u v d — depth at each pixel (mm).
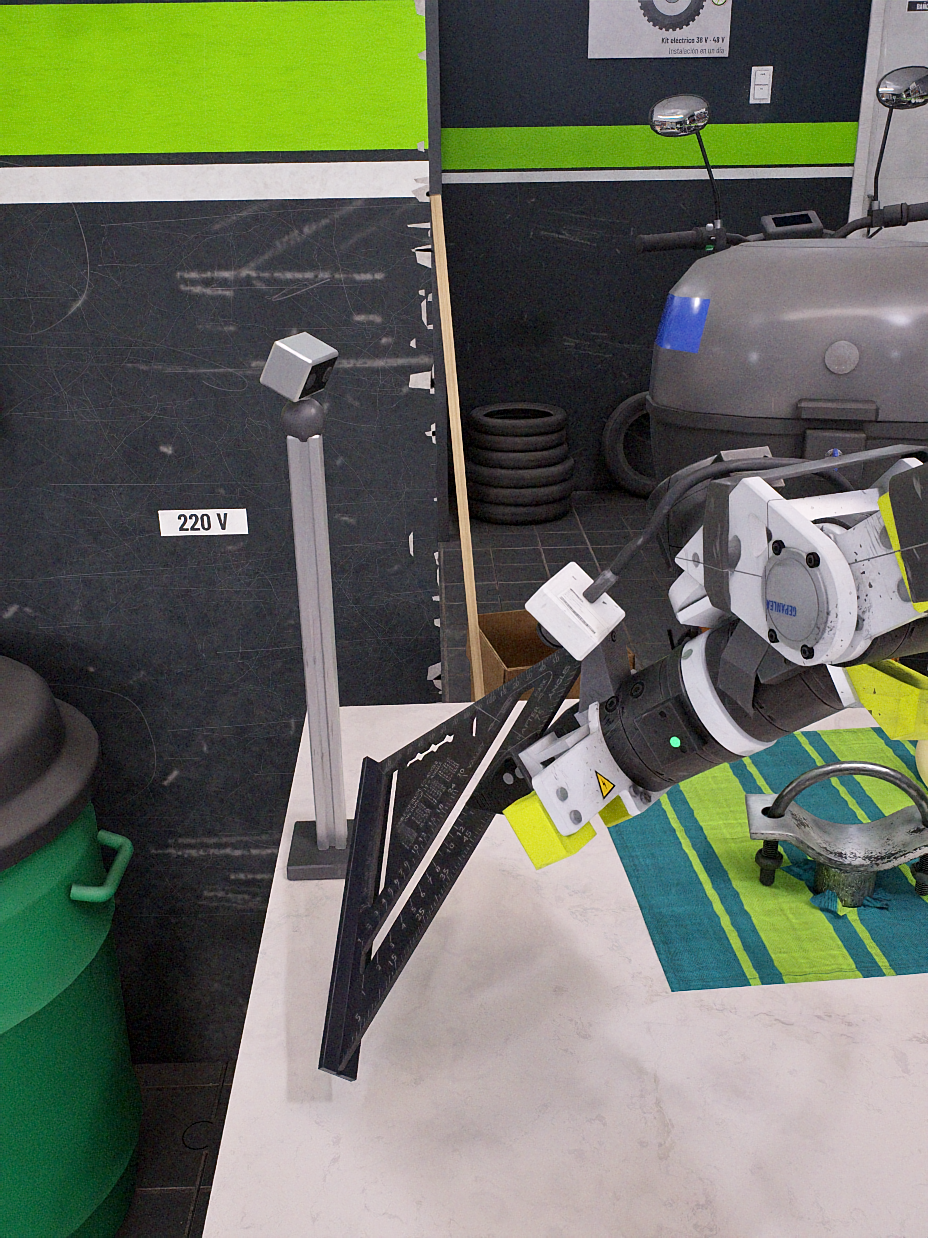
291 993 652
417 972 668
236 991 1514
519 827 462
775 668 430
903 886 739
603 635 492
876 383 1136
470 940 695
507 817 465
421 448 1238
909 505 335
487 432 3863
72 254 1150
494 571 3484
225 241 1150
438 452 3649
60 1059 1127
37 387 1200
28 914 1054
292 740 1371
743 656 440
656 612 3134
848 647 378
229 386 1206
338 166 1126
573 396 4212
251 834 1421
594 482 4341
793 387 1156
